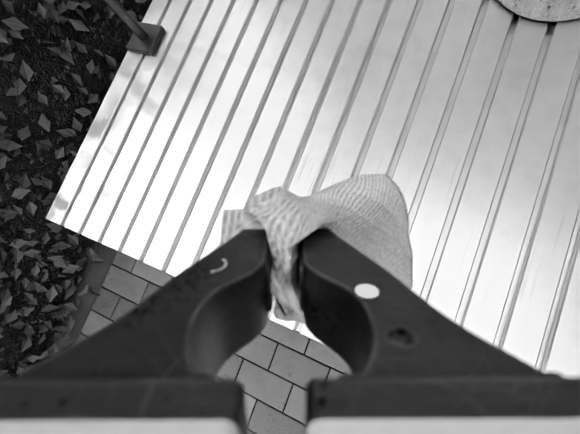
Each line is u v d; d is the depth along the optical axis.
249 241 0.107
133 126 0.669
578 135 0.469
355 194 0.117
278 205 0.110
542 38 0.511
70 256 1.520
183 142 0.631
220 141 0.621
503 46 0.535
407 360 0.065
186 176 0.612
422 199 0.501
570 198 0.454
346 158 0.545
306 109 0.583
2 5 1.053
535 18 0.512
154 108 0.666
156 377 0.062
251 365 1.312
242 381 1.306
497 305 0.447
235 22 0.665
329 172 0.547
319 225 0.108
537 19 0.513
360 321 0.082
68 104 1.316
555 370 0.416
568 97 0.495
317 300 0.094
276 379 1.277
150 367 0.064
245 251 0.101
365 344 0.079
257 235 0.110
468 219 0.479
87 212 0.650
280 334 1.311
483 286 0.456
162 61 0.698
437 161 0.508
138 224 0.614
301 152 0.580
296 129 0.579
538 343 0.427
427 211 0.496
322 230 0.113
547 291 0.437
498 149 0.491
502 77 0.513
